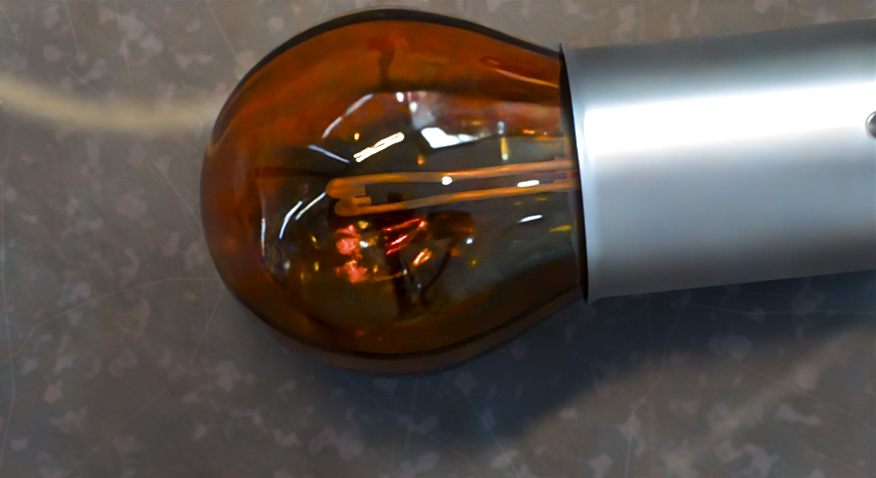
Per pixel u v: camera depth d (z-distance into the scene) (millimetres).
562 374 166
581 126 150
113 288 170
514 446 166
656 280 154
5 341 171
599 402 166
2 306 171
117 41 172
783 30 155
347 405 168
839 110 150
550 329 167
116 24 172
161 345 170
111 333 170
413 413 167
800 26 155
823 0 167
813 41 153
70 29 173
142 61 172
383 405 167
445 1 170
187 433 169
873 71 151
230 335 169
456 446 167
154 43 172
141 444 169
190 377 169
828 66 151
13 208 172
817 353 164
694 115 150
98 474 169
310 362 168
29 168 172
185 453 169
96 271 171
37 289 171
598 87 151
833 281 165
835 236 152
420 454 167
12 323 171
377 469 167
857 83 150
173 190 171
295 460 168
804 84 150
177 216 170
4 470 170
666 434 165
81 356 170
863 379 164
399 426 167
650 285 154
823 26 155
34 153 172
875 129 149
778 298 165
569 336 166
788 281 165
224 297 169
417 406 167
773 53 152
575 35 168
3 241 172
